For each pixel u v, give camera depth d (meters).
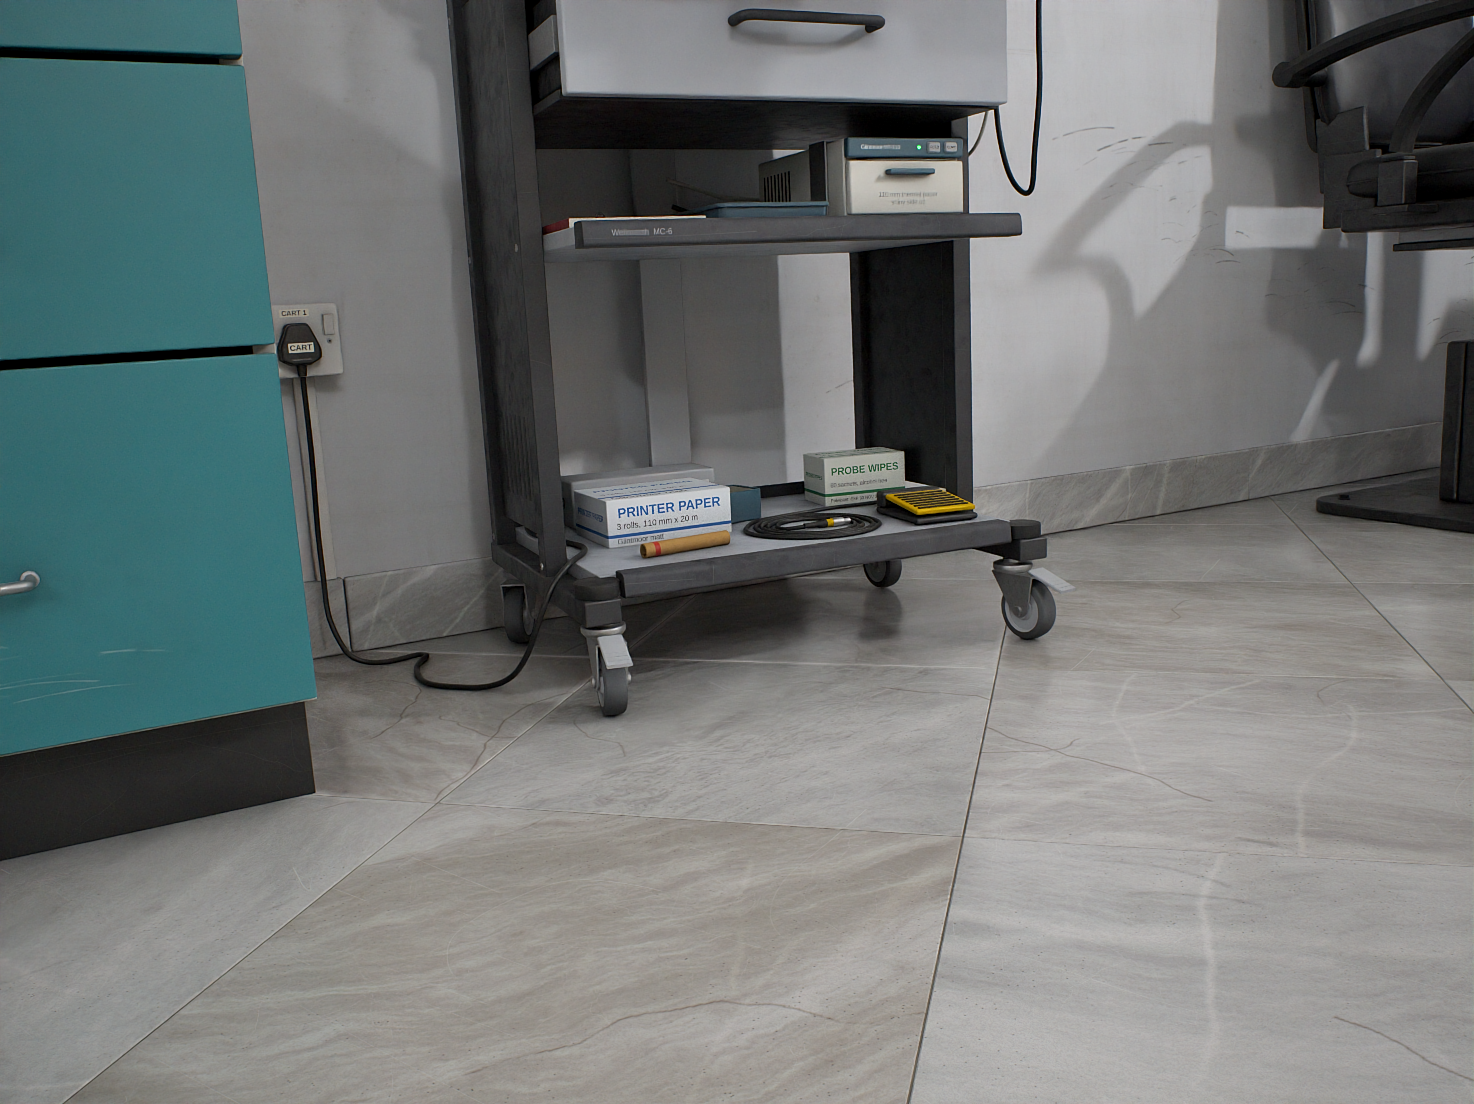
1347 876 0.863
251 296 0.973
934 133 1.565
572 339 1.694
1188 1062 0.665
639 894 0.893
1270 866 0.885
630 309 1.728
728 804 1.048
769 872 0.918
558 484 1.385
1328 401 2.486
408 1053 0.710
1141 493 2.244
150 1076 0.698
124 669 0.968
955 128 1.517
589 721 1.281
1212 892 0.851
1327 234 2.412
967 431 1.593
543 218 1.649
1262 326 2.359
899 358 1.708
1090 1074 0.659
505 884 0.919
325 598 1.521
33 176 0.890
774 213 1.336
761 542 1.441
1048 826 0.972
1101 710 1.234
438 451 1.627
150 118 0.921
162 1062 0.712
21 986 0.803
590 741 1.220
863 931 0.824
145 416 0.949
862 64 1.323
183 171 0.937
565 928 0.848
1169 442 2.282
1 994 0.794
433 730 1.276
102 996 0.787
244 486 0.992
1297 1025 0.692
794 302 1.854
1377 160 2.037
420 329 1.592
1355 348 2.503
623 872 0.930
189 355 1.438
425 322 1.594
